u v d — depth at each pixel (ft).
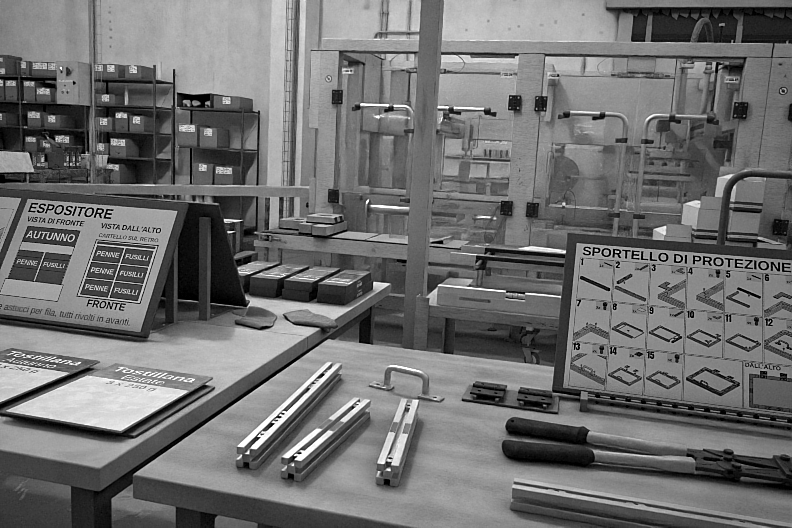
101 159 28.727
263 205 33.267
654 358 4.351
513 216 16.001
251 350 5.036
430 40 7.071
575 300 4.586
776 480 3.267
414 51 16.076
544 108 15.455
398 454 3.206
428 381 4.235
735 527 2.730
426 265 7.500
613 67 28.450
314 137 30.952
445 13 29.880
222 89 33.003
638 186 15.023
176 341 5.163
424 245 7.376
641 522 2.837
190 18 32.933
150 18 33.464
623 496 2.915
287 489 3.033
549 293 6.264
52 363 4.363
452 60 23.093
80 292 5.380
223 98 31.187
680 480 3.316
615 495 2.920
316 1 29.788
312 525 2.896
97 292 5.350
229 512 2.992
